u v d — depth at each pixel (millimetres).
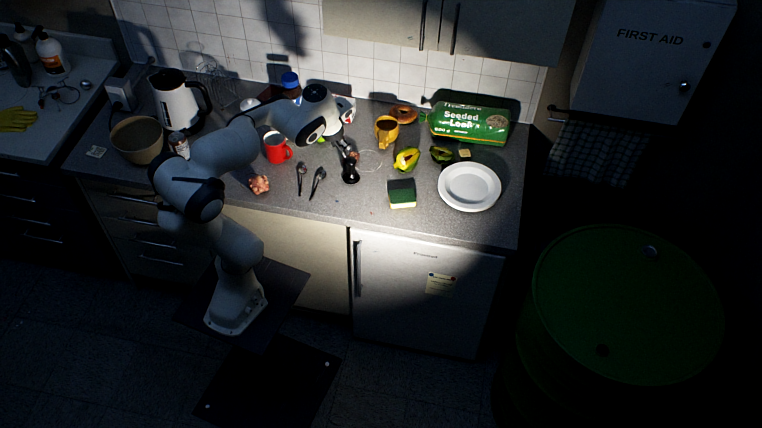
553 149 2484
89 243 2824
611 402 1983
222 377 2784
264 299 2156
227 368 2809
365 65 2453
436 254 2250
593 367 1892
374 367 2835
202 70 2654
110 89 2426
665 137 2337
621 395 1939
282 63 2533
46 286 3066
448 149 2381
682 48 1961
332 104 1835
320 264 2537
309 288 2702
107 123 2473
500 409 2603
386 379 2802
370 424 2679
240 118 1719
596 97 2168
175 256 2732
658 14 1892
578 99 2190
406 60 2394
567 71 2293
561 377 2028
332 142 2030
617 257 2146
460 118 2352
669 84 2069
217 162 1580
